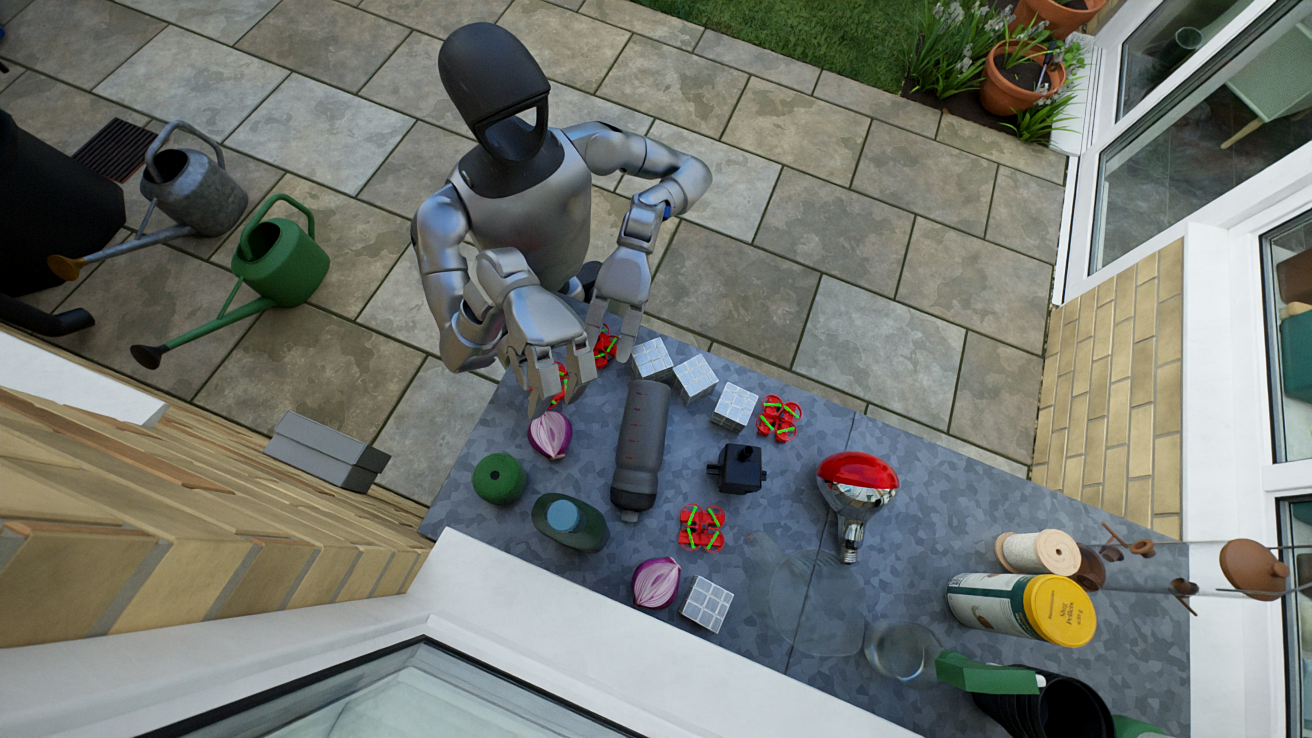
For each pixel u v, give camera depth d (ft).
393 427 5.639
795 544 2.734
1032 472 6.012
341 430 5.580
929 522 2.831
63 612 0.799
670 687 2.045
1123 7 8.372
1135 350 5.248
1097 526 2.897
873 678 2.531
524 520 2.672
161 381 5.622
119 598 0.882
